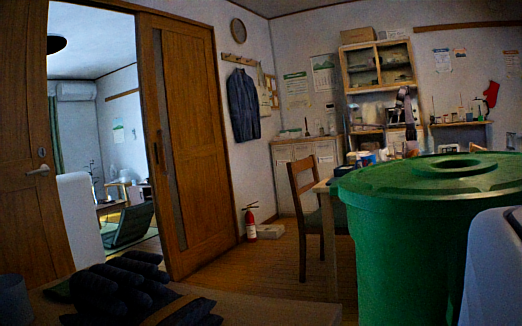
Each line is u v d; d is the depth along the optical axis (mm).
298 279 2209
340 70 3759
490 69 2920
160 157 2343
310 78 3941
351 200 764
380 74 3285
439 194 590
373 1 3443
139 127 5349
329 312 264
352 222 822
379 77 3278
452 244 545
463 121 2845
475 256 280
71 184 2241
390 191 684
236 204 3150
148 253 299
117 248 3280
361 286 844
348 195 779
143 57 2228
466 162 856
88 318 227
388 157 2036
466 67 3060
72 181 2247
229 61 3212
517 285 147
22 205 1109
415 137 2486
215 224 2869
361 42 3326
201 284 2299
